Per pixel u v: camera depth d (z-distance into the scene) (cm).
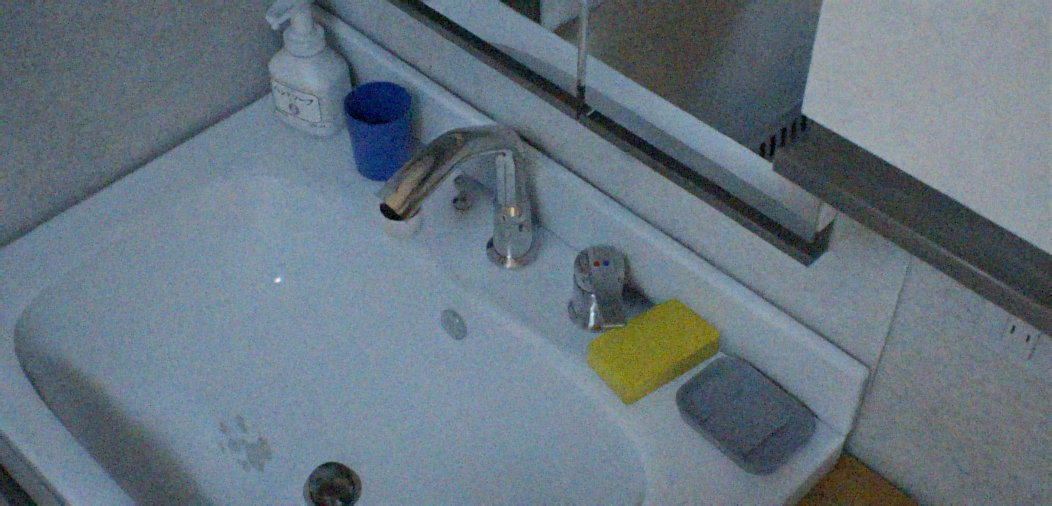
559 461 132.2
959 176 65.8
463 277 133.7
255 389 143.2
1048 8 57.3
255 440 138.8
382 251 139.6
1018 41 59.2
